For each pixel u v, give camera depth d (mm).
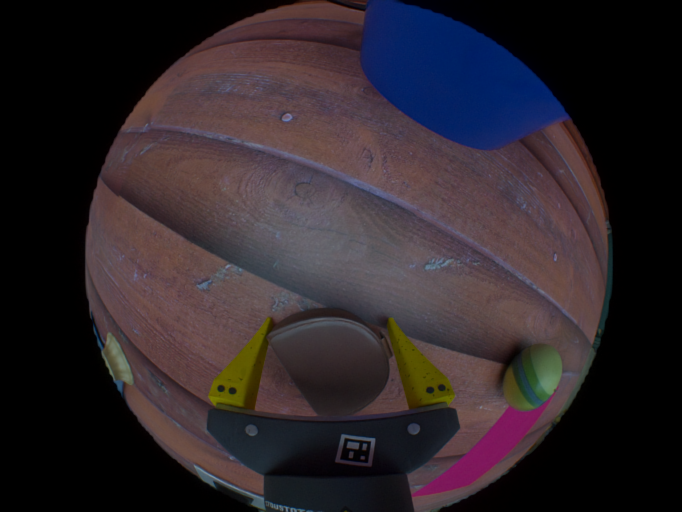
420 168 167
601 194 196
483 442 184
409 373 107
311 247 160
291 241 158
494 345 178
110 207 132
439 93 116
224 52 143
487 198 174
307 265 160
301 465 54
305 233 159
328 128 159
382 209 164
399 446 64
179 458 137
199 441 147
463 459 182
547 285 186
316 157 159
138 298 142
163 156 143
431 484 179
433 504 189
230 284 154
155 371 144
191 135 146
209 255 152
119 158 130
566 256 192
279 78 154
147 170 141
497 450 191
